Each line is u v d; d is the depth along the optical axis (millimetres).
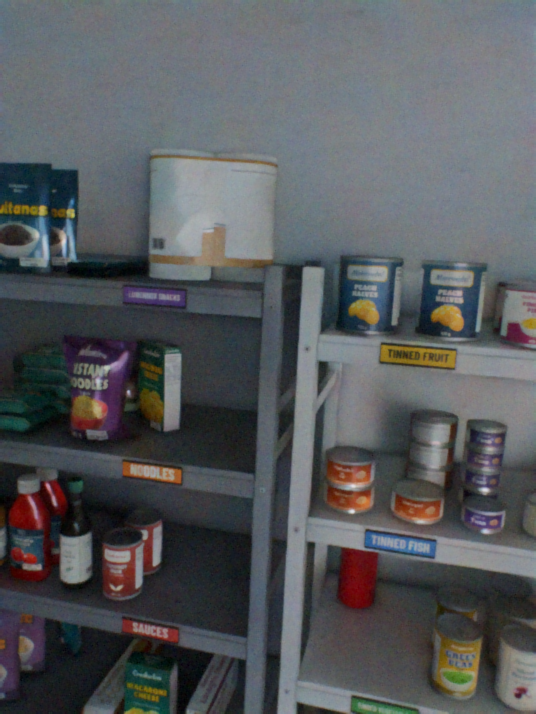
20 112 1407
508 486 1149
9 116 1416
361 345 913
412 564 1335
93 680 1343
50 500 1220
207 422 1258
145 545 1214
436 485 1027
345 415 1314
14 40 1381
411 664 1089
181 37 1291
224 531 1425
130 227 1391
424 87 1195
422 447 1097
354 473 987
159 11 1292
